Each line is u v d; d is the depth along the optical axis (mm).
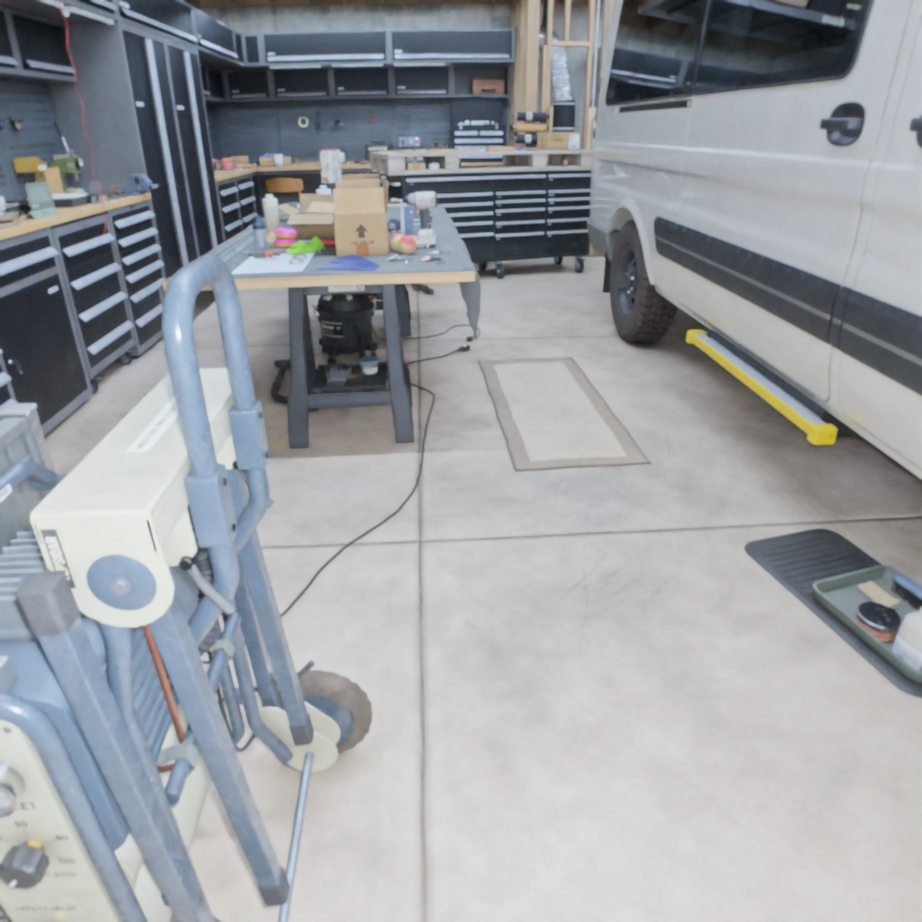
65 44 3771
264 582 1047
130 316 3959
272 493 2558
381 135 7569
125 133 4080
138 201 4065
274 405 3374
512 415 3213
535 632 1841
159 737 857
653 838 1288
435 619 1895
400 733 1532
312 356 3092
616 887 1201
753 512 2398
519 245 6031
